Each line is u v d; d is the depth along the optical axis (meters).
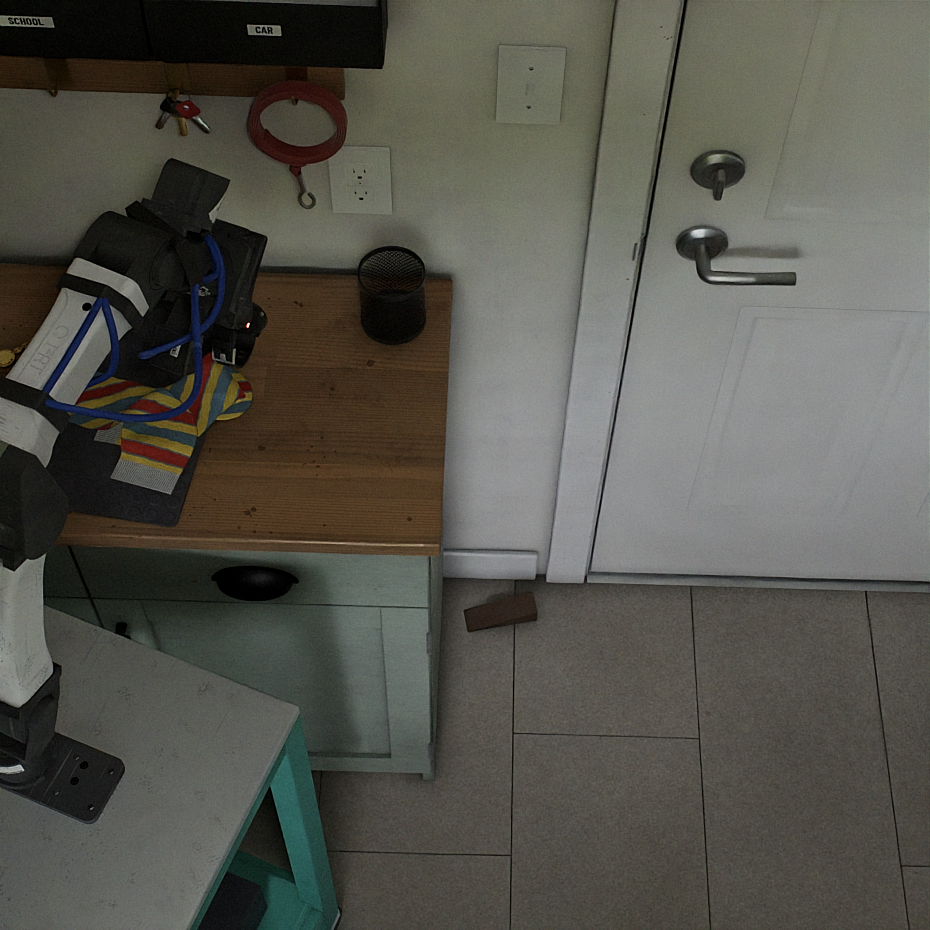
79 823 1.563
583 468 2.381
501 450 2.372
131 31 1.585
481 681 2.593
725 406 2.259
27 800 1.574
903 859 2.445
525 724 2.552
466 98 1.749
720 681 2.608
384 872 2.405
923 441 2.336
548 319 2.092
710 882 2.414
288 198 1.896
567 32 1.665
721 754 2.534
